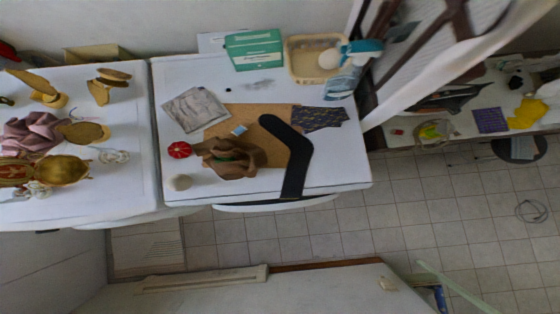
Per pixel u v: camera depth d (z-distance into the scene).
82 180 0.603
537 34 0.890
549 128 0.846
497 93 0.865
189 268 1.485
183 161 0.616
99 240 1.466
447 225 1.522
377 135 0.845
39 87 0.546
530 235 1.512
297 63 0.652
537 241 1.507
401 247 1.502
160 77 0.651
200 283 1.314
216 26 0.666
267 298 1.129
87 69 0.648
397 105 0.469
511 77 0.874
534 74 0.878
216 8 0.595
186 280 1.327
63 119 0.603
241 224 1.524
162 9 0.581
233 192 0.605
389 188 1.557
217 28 0.675
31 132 0.604
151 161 0.613
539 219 1.519
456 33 0.294
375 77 0.592
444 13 0.306
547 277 1.476
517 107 0.857
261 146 0.617
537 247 1.502
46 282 1.081
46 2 0.527
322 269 1.395
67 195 0.597
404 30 0.392
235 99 0.640
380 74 0.556
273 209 0.681
